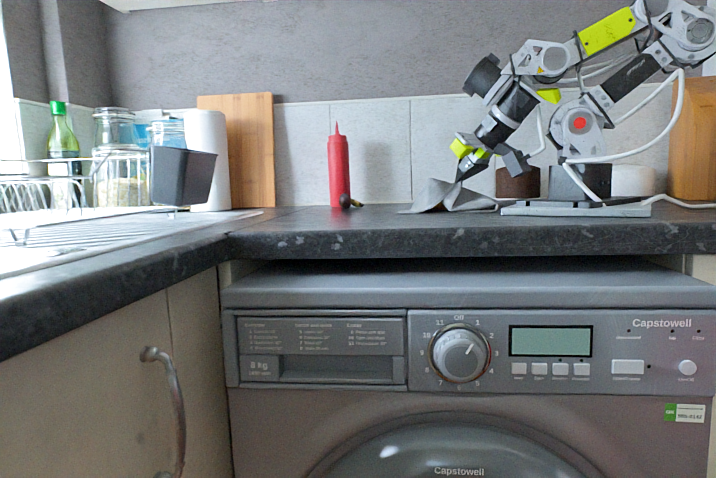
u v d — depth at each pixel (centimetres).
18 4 103.0
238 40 120.7
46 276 37.8
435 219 73.8
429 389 58.0
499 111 78.4
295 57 119.6
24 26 104.5
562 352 55.1
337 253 64.1
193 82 123.6
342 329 58.1
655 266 64.2
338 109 119.5
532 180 105.9
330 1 116.6
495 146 81.6
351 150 120.6
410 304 56.9
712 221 58.8
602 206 70.6
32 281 35.9
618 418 56.3
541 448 56.4
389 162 119.9
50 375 36.3
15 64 102.0
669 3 68.4
